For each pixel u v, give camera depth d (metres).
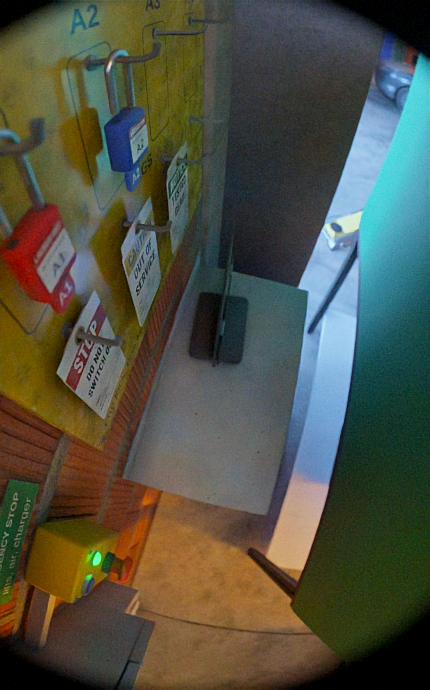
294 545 1.114
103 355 0.317
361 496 0.517
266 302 0.825
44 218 0.146
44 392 0.241
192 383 0.734
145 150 0.232
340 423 1.343
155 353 0.655
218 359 0.696
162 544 1.320
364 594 0.329
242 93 0.574
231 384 0.733
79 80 0.155
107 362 0.333
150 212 0.329
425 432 0.387
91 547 0.276
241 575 1.242
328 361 1.474
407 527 0.328
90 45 0.143
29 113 0.131
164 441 0.677
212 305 0.795
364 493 0.511
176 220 0.429
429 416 0.391
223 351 0.742
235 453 0.665
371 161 2.669
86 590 0.258
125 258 0.299
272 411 0.704
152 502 1.186
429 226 0.501
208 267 0.873
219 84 0.469
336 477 0.680
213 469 0.651
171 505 1.408
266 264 1.079
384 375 0.608
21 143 0.096
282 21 0.377
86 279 0.270
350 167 2.571
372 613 0.277
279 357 0.760
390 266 0.701
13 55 0.093
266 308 0.818
